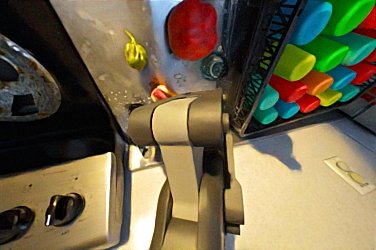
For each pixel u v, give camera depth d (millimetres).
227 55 285
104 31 196
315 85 325
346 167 383
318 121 517
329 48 258
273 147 439
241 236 270
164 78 282
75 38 192
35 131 287
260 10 209
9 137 273
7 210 193
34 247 189
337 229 287
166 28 216
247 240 266
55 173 244
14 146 277
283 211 306
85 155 284
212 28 179
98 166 259
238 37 263
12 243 189
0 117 248
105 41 205
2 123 261
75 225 207
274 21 204
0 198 215
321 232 281
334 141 472
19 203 214
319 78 321
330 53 256
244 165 386
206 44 185
